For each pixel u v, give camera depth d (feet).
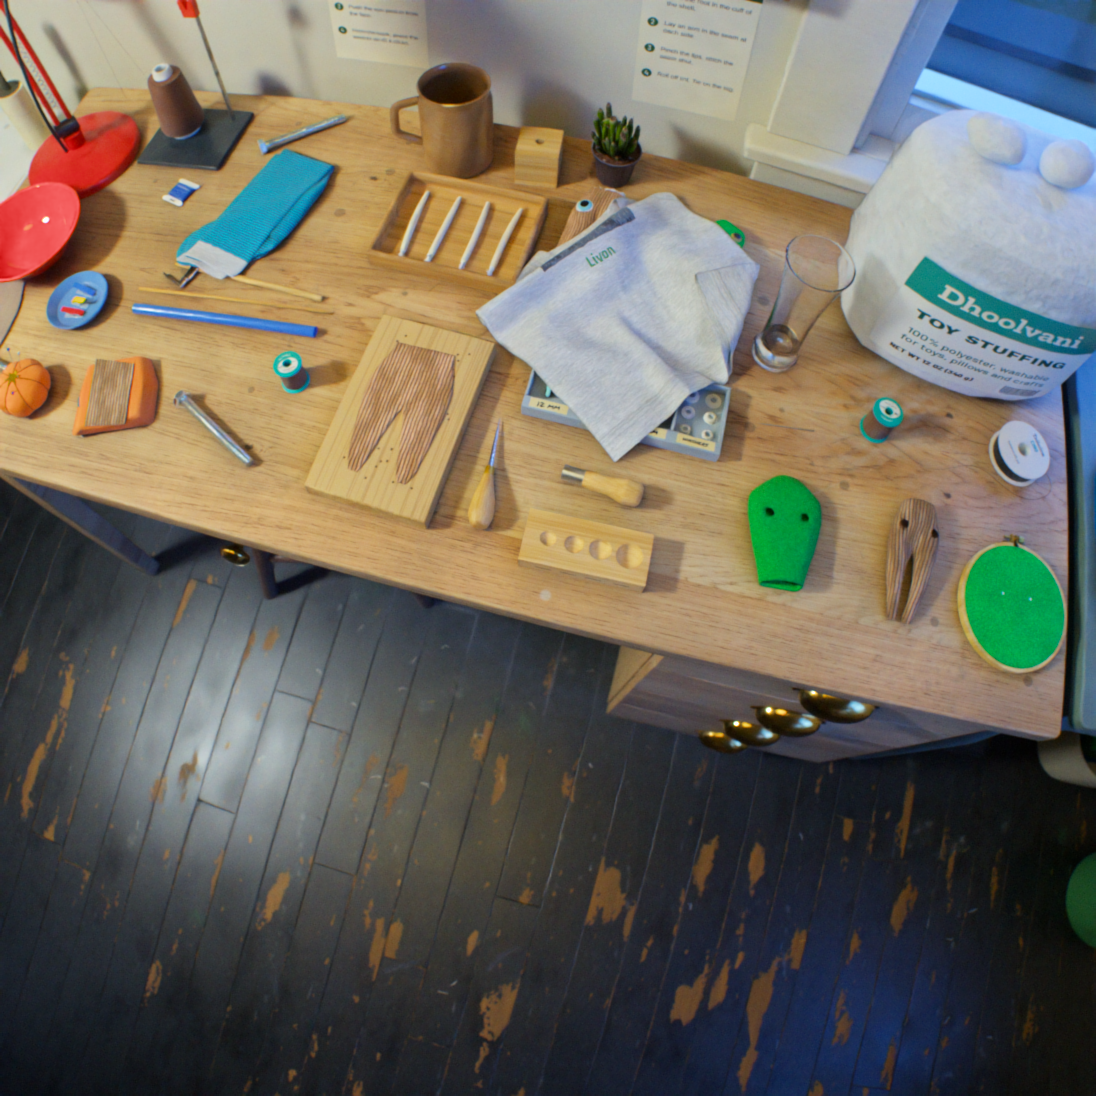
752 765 4.537
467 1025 3.996
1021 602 2.318
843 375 2.630
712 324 2.566
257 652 4.727
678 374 2.507
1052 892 4.212
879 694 2.252
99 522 4.087
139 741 4.511
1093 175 1.939
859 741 3.359
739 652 2.295
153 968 4.032
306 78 3.084
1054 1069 3.837
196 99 2.877
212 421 2.491
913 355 2.441
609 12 2.470
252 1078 3.831
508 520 2.426
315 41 2.869
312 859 4.311
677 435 2.472
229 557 2.561
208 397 2.563
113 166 2.900
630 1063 3.922
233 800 4.413
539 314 2.649
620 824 4.417
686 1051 3.944
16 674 4.621
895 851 4.342
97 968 4.007
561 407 2.498
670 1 2.356
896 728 2.905
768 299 2.732
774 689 2.746
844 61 2.316
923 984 4.044
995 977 4.039
